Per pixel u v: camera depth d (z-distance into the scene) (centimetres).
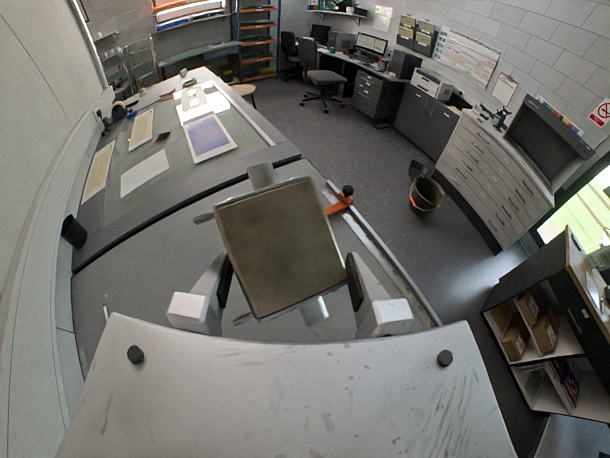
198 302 6.5
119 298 36.2
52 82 26.7
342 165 194.4
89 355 26.3
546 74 56.9
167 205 50.6
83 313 31.5
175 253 43.7
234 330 36.6
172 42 190.0
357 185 181.9
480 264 147.1
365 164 198.0
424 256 149.2
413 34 150.1
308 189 9.3
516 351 82.0
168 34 173.0
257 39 242.0
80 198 51.3
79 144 47.2
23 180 19.9
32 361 10.8
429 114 180.9
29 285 16.2
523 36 54.3
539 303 73.8
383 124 240.5
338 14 214.0
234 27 224.6
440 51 141.4
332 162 195.6
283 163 62.2
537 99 66.8
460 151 148.2
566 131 51.1
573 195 80.0
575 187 75.9
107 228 45.5
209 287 7.5
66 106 38.3
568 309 41.4
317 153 201.4
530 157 106.6
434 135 190.3
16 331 10.2
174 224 47.6
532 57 59.1
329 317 39.0
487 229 154.0
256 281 8.3
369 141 220.6
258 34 258.1
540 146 94.2
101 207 49.4
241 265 8.2
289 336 36.8
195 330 6.2
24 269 15.9
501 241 137.9
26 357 10.1
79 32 35.3
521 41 58.4
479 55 103.8
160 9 122.2
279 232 8.8
